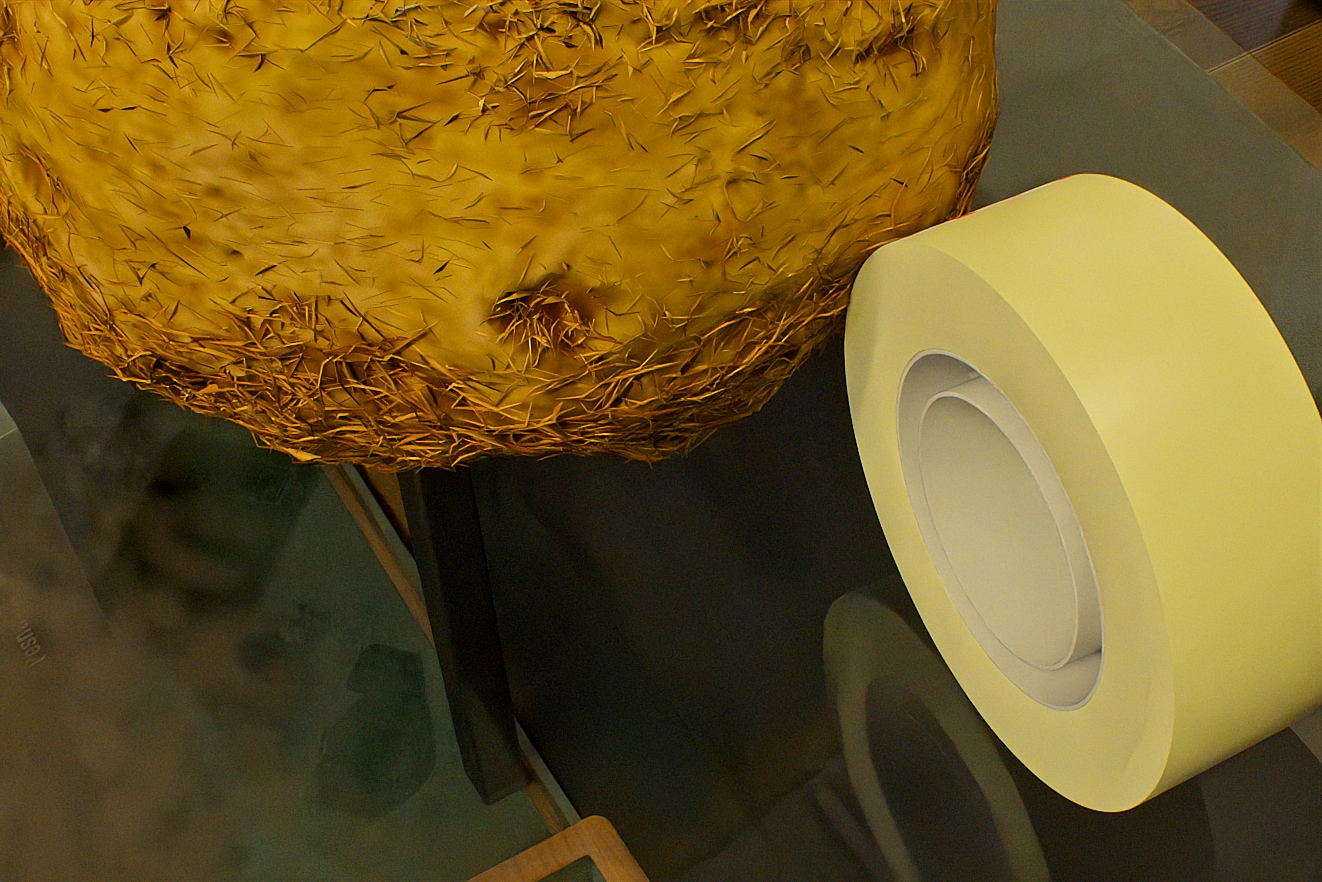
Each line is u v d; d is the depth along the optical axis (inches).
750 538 16.06
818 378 13.34
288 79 5.68
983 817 14.11
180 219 6.16
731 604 17.29
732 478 15.81
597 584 21.24
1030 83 10.33
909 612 13.70
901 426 7.25
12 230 7.05
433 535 22.93
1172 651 5.82
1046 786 12.85
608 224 6.10
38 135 6.10
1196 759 6.23
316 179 5.95
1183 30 66.91
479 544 23.56
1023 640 7.03
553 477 20.92
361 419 6.88
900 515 7.56
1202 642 5.85
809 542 14.87
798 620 15.88
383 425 6.93
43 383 33.84
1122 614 6.04
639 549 19.16
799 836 18.57
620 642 21.46
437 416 6.71
